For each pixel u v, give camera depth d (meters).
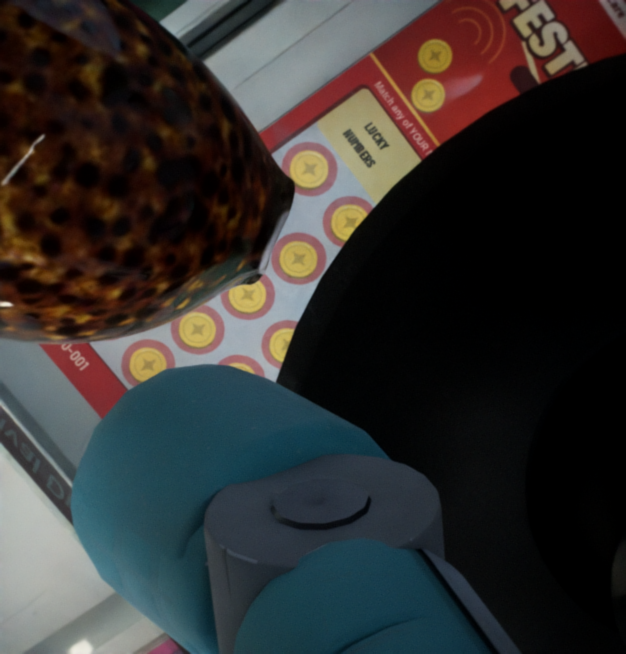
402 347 0.315
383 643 0.131
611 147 0.299
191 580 0.156
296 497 0.153
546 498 0.321
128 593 0.169
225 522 0.151
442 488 0.327
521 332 0.316
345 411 0.317
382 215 0.300
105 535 0.168
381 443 0.322
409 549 0.146
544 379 0.319
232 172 0.287
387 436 0.322
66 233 0.267
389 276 0.306
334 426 0.163
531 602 0.335
